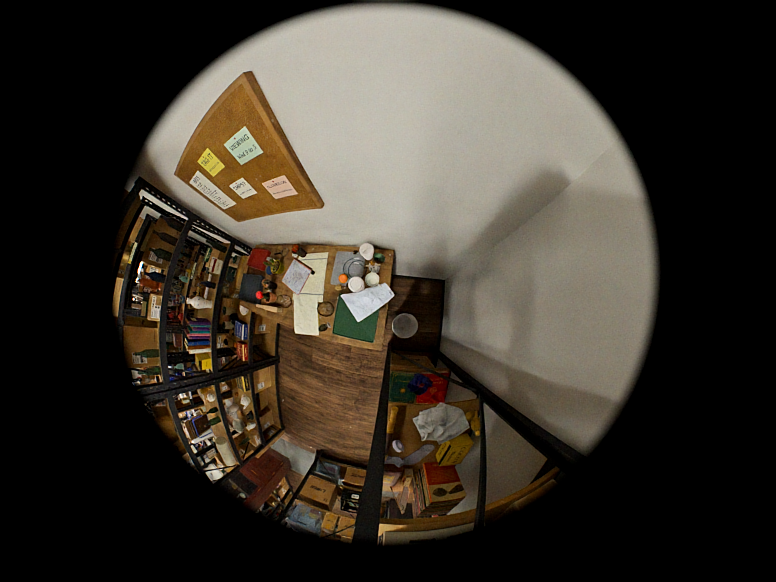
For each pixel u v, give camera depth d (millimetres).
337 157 325
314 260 950
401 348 1511
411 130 228
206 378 358
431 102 145
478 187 355
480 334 720
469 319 906
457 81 80
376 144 281
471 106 125
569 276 202
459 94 107
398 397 820
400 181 414
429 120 191
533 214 352
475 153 243
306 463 773
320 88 109
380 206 560
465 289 1053
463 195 412
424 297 1667
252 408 735
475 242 703
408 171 367
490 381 476
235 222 659
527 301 399
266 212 548
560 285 239
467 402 426
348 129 233
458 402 435
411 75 90
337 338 794
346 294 850
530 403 194
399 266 1341
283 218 668
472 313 880
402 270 1459
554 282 267
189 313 1021
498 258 648
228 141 131
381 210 586
